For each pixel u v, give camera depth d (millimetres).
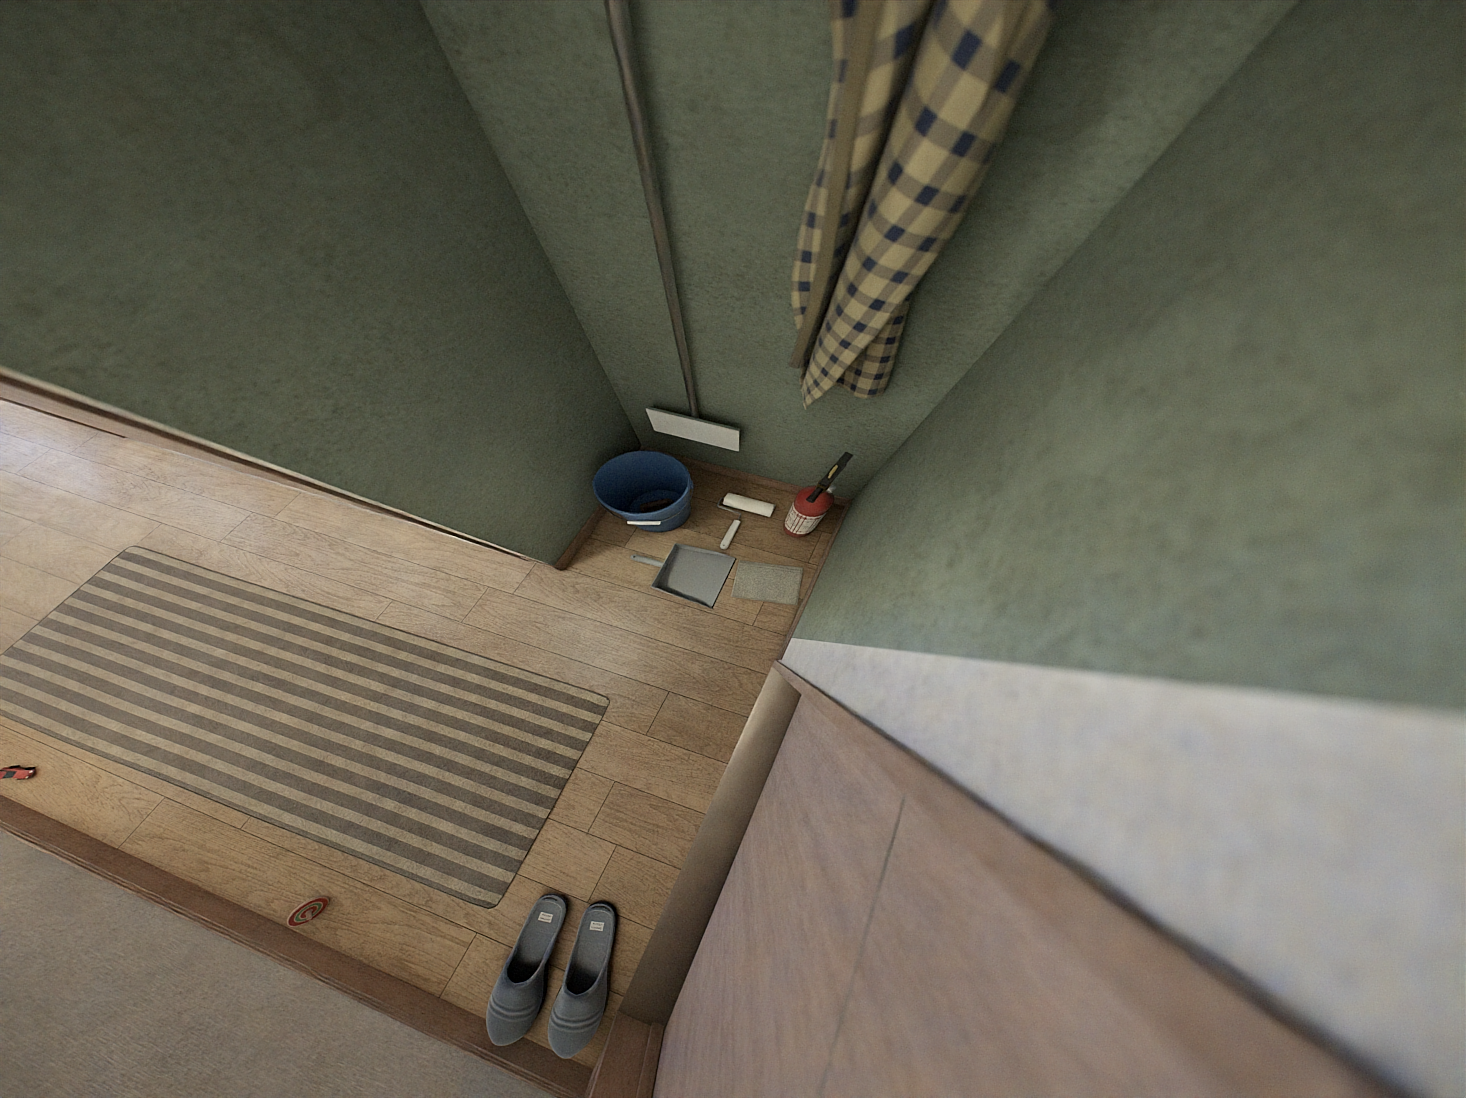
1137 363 217
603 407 920
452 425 581
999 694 197
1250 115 227
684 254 523
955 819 173
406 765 908
